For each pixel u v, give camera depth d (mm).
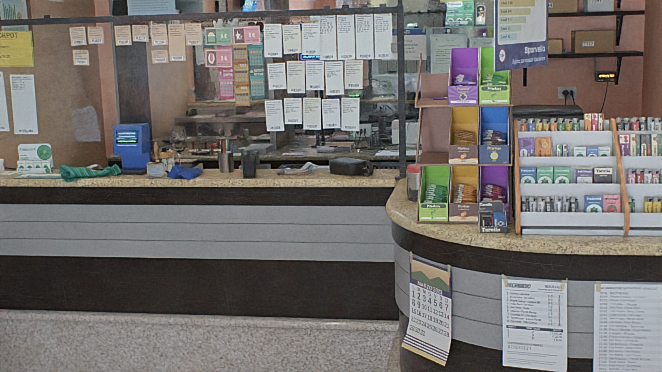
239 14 4060
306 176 4174
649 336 2850
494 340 3002
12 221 4431
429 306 3190
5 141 5213
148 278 4374
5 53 4312
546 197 2979
